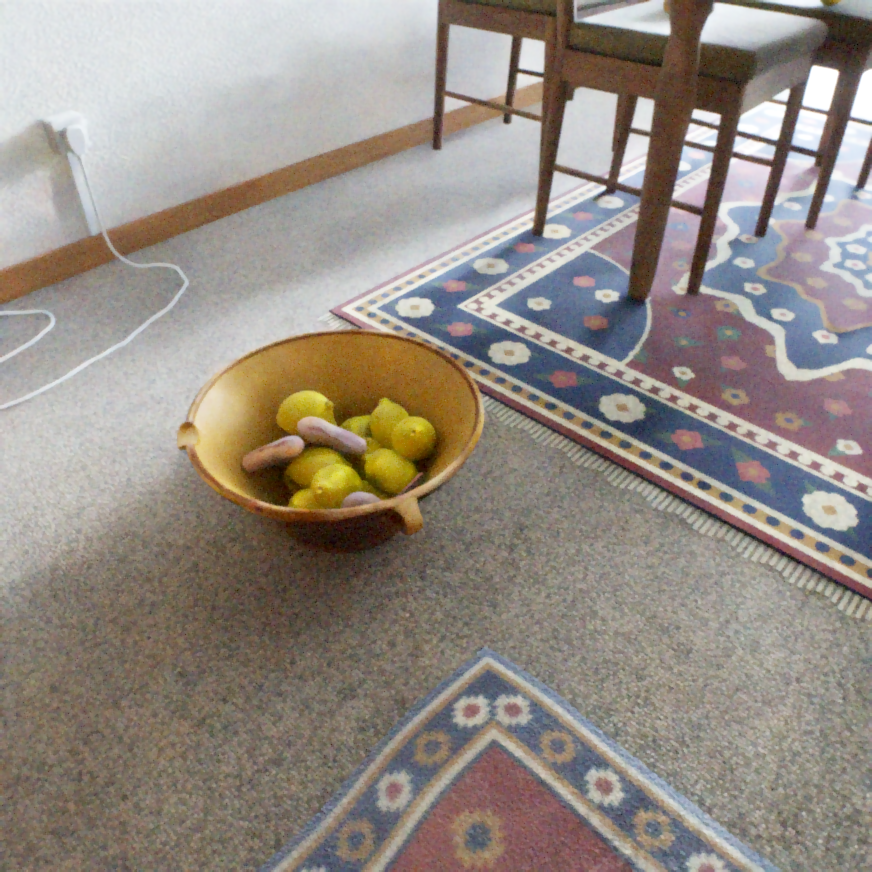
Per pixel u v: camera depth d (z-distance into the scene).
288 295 1.523
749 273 1.578
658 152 1.286
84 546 1.002
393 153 2.154
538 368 1.306
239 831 0.716
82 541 1.009
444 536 1.015
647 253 1.413
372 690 0.836
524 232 1.731
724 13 1.444
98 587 0.948
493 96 2.378
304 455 0.975
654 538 1.009
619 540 1.006
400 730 0.788
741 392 1.250
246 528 1.027
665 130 1.256
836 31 1.499
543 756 0.764
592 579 0.956
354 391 1.106
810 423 1.186
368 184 1.981
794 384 1.268
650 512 1.046
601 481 1.095
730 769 0.759
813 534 1.001
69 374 1.304
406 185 1.974
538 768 0.754
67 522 1.037
